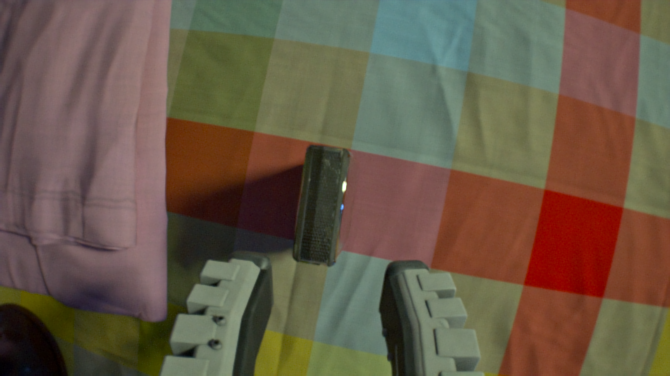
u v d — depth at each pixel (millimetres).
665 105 196
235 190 222
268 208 221
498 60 207
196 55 223
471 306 212
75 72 205
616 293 203
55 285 228
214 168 223
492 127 208
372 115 214
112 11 204
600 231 203
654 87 197
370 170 215
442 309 114
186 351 101
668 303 199
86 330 236
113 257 219
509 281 209
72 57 205
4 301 244
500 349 210
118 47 202
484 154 209
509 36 205
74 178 207
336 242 149
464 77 209
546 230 206
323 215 149
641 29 196
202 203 225
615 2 197
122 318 232
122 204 203
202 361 95
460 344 103
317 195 149
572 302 206
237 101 221
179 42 224
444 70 210
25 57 209
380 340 217
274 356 223
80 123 204
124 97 202
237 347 102
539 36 204
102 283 221
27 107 207
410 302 117
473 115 209
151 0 209
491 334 211
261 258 129
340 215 149
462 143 210
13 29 213
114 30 203
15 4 213
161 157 222
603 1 198
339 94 215
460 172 210
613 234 202
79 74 205
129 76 203
